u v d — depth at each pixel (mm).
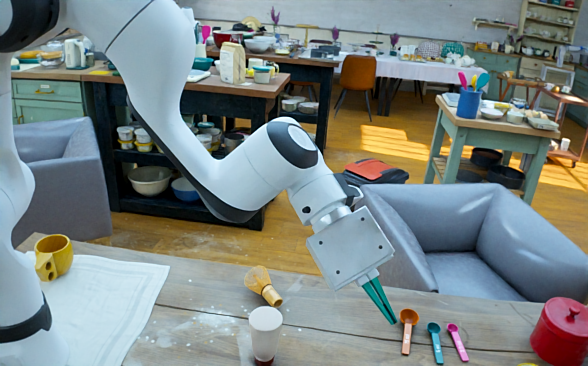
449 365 789
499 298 1449
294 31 7022
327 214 618
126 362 738
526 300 1483
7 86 503
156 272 989
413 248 1311
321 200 616
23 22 391
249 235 2601
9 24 385
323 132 3653
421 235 1683
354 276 611
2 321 596
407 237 1375
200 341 806
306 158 576
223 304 908
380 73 5176
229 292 945
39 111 2503
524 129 2130
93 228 1910
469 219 1718
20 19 387
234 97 2321
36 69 2446
